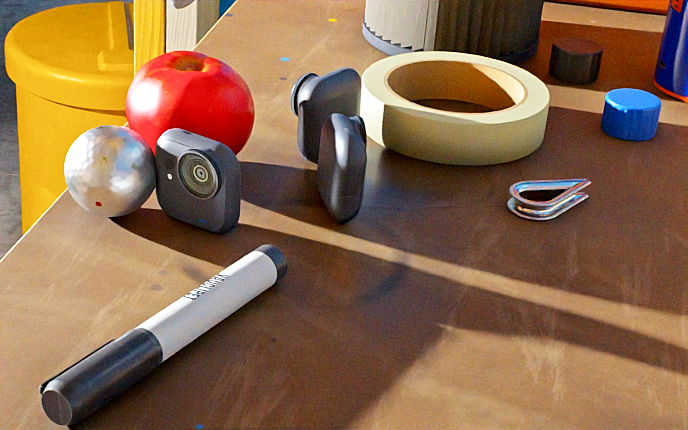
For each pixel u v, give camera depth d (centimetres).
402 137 71.1
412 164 70.6
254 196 66.1
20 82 209.2
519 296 59.4
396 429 50.2
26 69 206.8
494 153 70.8
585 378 54.1
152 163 62.0
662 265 62.8
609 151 73.8
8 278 57.7
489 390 52.8
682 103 80.6
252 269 56.7
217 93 64.3
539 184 67.6
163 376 52.1
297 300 57.7
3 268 58.4
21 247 60.1
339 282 59.3
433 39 83.0
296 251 61.5
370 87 73.1
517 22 83.2
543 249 63.3
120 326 55.0
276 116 74.9
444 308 58.0
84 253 60.0
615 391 53.4
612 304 59.3
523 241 63.9
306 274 59.7
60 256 59.6
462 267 61.3
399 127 70.9
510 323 57.3
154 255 60.3
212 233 62.4
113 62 205.6
